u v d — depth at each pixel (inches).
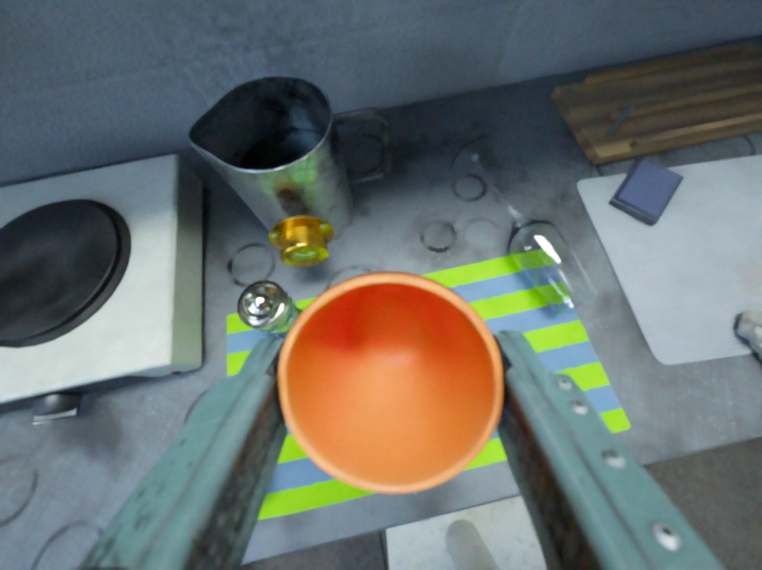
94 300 13.05
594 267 15.77
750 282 14.97
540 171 18.12
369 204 17.79
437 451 4.14
